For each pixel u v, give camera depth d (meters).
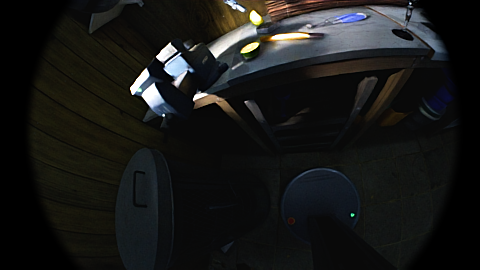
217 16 0.522
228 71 0.341
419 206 0.275
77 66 0.246
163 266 0.162
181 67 0.276
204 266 0.748
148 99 0.222
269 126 0.590
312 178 0.653
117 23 0.386
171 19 0.511
